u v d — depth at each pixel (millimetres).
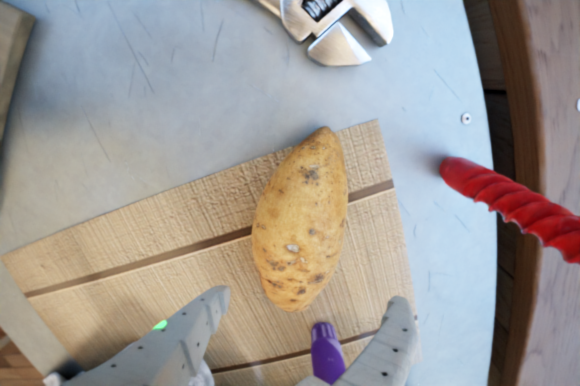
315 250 145
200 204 187
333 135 153
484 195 137
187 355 80
